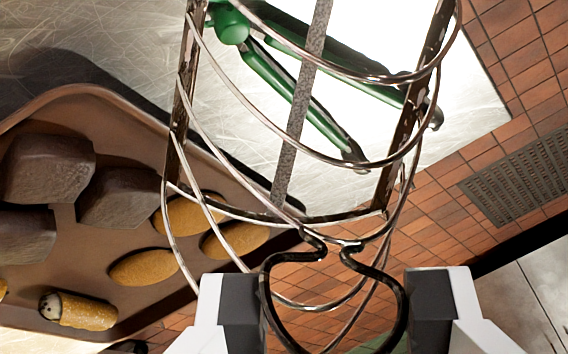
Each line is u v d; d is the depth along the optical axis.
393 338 0.145
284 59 0.587
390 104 0.646
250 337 0.151
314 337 4.552
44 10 0.462
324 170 0.773
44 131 0.559
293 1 0.531
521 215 3.828
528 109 2.799
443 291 0.151
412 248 3.728
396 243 3.591
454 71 0.688
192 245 0.815
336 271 3.653
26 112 0.508
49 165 0.551
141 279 0.819
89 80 0.532
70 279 0.789
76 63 0.513
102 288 0.835
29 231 0.625
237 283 0.157
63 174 0.567
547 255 3.901
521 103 2.745
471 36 2.241
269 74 0.554
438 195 3.239
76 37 0.492
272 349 4.485
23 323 0.814
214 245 0.810
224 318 0.150
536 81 2.627
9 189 0.561
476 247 4.061
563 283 3.813
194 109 0.605
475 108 0.765
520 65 2.490
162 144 0.626
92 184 0.624
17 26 0.466
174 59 0.543
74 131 0.571
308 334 4.451
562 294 3.798
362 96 0.673
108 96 0.522
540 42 2.404
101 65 0.523
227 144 0.667
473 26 2.199
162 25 0.508
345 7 0.556
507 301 3.930
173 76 0.560
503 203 3.584
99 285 0.826
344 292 3.980
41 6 0.459
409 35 0.615
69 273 0.776
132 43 0.514
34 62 0.499
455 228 3.682
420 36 0.621
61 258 0.742
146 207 0.651
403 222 3.380
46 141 0.554
